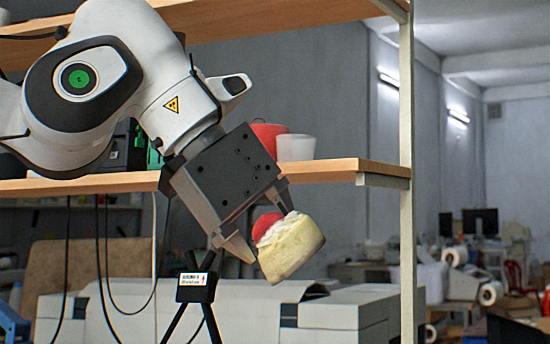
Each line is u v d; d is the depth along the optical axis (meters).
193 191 0.669
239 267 4.816
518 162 12.991
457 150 11.612
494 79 12.756
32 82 0.599
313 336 1.400
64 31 0.644
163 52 0.684
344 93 7.373
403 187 1.111
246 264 4.812
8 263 3.185
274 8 1.161
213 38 1.338
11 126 0.674
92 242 2.559
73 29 0.653
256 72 5.711
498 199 13.006
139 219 4.253
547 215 12.586
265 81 5.837
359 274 6.507
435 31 9.425
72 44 0.632
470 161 12.408
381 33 8.470
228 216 0.673
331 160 0.953
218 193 0.676
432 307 5.289
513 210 12.852
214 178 0.681
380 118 8.325
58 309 1.686
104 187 1.198
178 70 0.687
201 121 0.688
